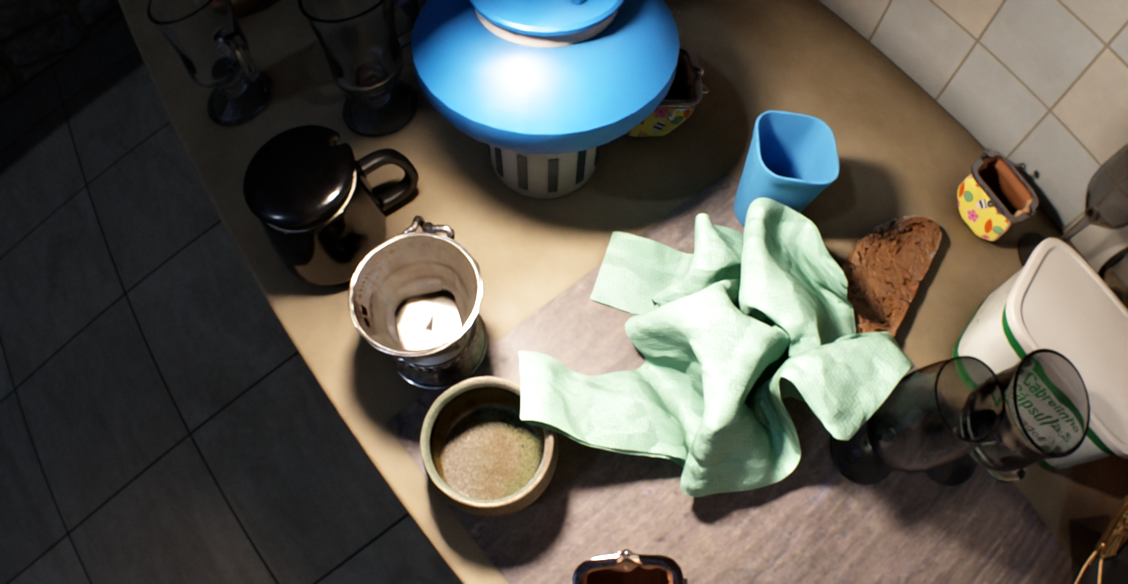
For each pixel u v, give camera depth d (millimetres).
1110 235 518
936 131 609
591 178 555
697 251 459
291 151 419
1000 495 461
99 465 1246
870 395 383
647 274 510
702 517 448
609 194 550
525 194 538
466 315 445
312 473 1294
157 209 1519
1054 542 445
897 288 518
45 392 1297
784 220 479
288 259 453
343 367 477
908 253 532
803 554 440
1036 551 442
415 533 1263
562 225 535
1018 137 560
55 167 1560
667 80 410
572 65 378
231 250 1485
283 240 428
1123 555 338
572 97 381
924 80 622
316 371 474
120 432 1283
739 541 442
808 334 420
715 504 452
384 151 465
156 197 1534
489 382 421
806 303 434
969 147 605
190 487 1254
